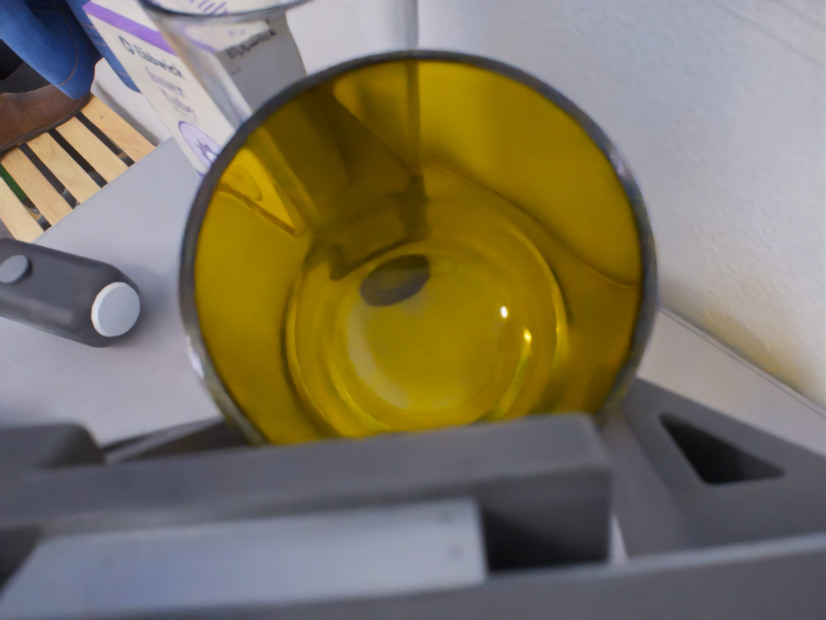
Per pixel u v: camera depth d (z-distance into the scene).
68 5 0.366
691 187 0.185
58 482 0.051
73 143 0.954
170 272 0.256
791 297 0.187
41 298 0.213
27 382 0.238
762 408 0.192
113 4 0.191
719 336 0.231
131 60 0.205
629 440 0.086
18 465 0.054
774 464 0.073
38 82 1.171
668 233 0.209
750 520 0.065
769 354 0.216
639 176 0.199
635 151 0.192
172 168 0.290
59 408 0.229
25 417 0.229
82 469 0.052
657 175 0.192
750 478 0.077
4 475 0.053
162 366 0.233
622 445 0.090
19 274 0.218
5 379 0.240
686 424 0.085
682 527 0.067
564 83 0.193
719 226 0.188
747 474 0.078
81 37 0.372
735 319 0.216
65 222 0.282
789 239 0.170
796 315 0.191
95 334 0.217
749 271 0.192
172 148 0.298
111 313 0.218
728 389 0.197
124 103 0.983
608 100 0.184
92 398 0.230
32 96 0.956
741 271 0.195
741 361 0.201
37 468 0.054
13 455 0.056
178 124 0.229
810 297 0.180
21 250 0.227
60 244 0.275
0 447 0.057
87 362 0.239
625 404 0.091
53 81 0.367
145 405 0.225
